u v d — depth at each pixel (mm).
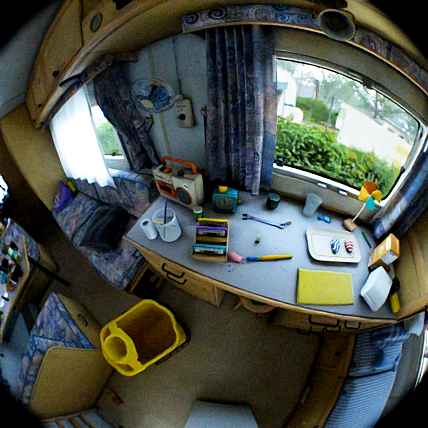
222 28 207
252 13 123
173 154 784
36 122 657
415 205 216
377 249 350
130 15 100
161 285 1186
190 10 136
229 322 955
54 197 1366
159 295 1126
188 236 553
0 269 378
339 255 426
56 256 1374
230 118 446
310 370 561
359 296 307
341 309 302
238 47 241
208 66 311
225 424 248
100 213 994
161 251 516
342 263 406
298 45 197
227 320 967
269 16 116
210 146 553
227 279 436
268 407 416
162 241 545
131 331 786
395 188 325
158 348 811
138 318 763
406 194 229
